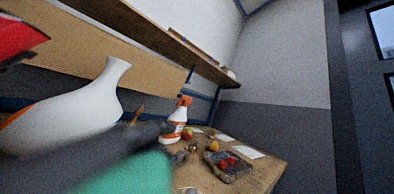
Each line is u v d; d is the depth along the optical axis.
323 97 0.495
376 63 0.491
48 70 0.364
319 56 0.586
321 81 0.528
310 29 0.699
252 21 1.299
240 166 0.292
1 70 0.097
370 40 0.541
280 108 0.608
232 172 0.252
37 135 0.141
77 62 0.266
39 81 0.352
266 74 0.787
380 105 0.432
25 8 0.217
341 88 0.466
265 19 1.120
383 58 0.486
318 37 0.638
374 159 0.389
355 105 0.479
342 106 0.439
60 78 0.382
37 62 0.227
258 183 0.235
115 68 0.237
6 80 0.314
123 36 0.511
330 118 0.447
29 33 0.095
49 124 0.148
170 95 0.444
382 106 0.428
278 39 0.860
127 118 0.523
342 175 0.366
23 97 0.332
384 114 0.416
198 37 0.856
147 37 0.446
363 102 0.467
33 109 0.152
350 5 0.668
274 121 0.599
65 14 0.258
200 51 0.533
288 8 0.943
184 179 0.195
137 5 0.552
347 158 0.374
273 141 0.558
